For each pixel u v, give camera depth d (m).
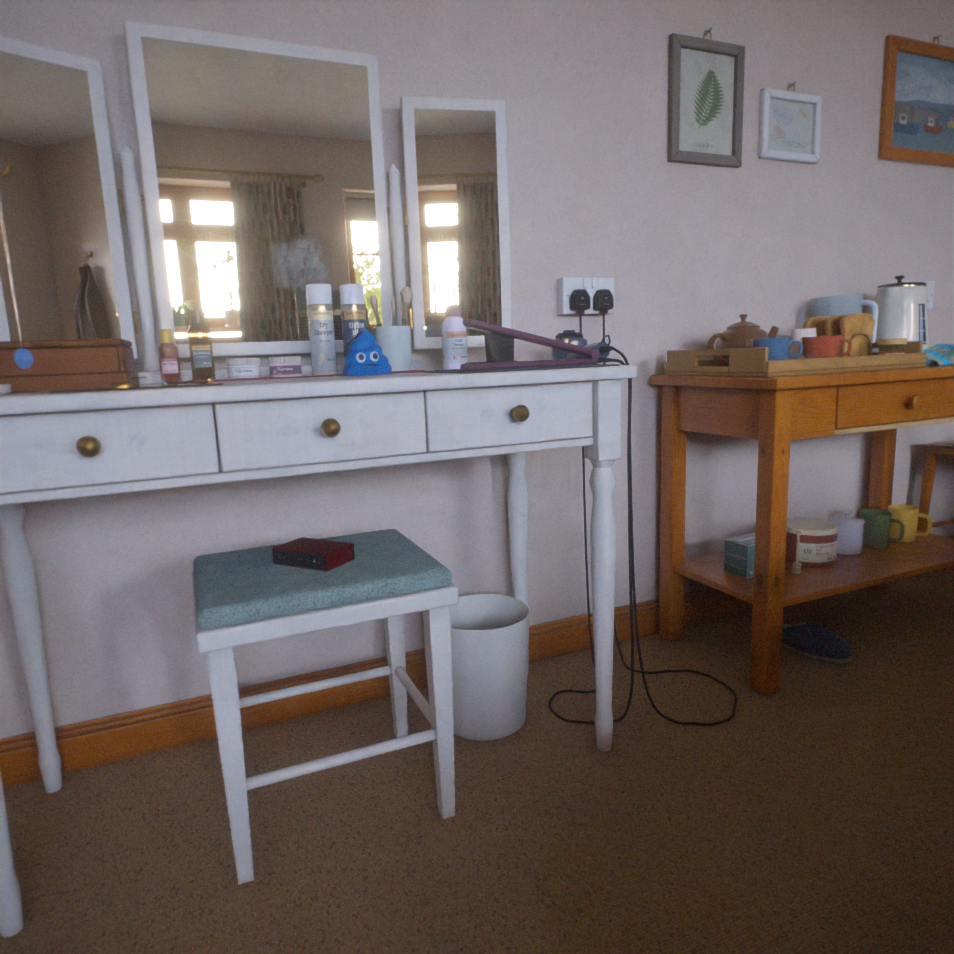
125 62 1.232
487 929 0.947
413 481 1.573
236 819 1.026
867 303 1.836
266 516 1.451
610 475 1.251
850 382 1.474
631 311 1.741
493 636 1.352
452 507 1.622
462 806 1.207
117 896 1.031
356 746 1.407
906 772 1.254
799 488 2.075
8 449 0.881
